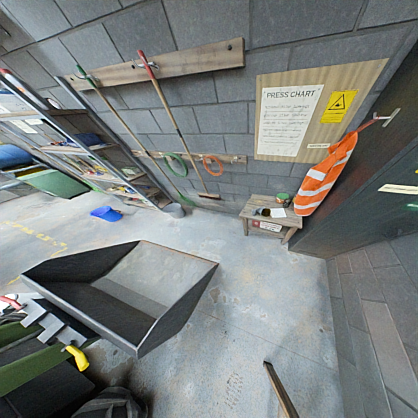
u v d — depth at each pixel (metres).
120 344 0.594
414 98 0.360
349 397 0.681
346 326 0.835
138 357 0.576
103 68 0.736
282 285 1.178
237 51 0.537
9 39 0.777
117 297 1.096
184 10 0.506
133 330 0.754
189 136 1.003
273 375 0.715
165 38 0.587
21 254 1.589
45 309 0.689
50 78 0.919
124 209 2.231
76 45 0.706
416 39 0.424
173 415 0.701
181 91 0.752
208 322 0.999
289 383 0.764
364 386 0.626
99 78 0.790
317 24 0.452
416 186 0.424
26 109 1.069
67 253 1.568
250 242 1.566
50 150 1.286
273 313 1.023
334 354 0.843
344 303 0.917
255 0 0.446
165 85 0.749
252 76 0.612
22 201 2.620
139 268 1.338
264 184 1.225
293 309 1.037
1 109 1.009
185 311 0.910
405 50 0.446
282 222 1.030
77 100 0.975
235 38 0.509
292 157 0.896
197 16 0.510
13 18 0.683
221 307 1.070
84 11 0.587
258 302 1.085
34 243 1.720
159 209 1.948
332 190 0.726
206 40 0.557
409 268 0.589
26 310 0.710
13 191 2.667
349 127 0.672
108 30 0.618
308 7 0.430
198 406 0.719
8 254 1.599
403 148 0.347
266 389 0.752
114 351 0.901
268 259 1.383
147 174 1.626
